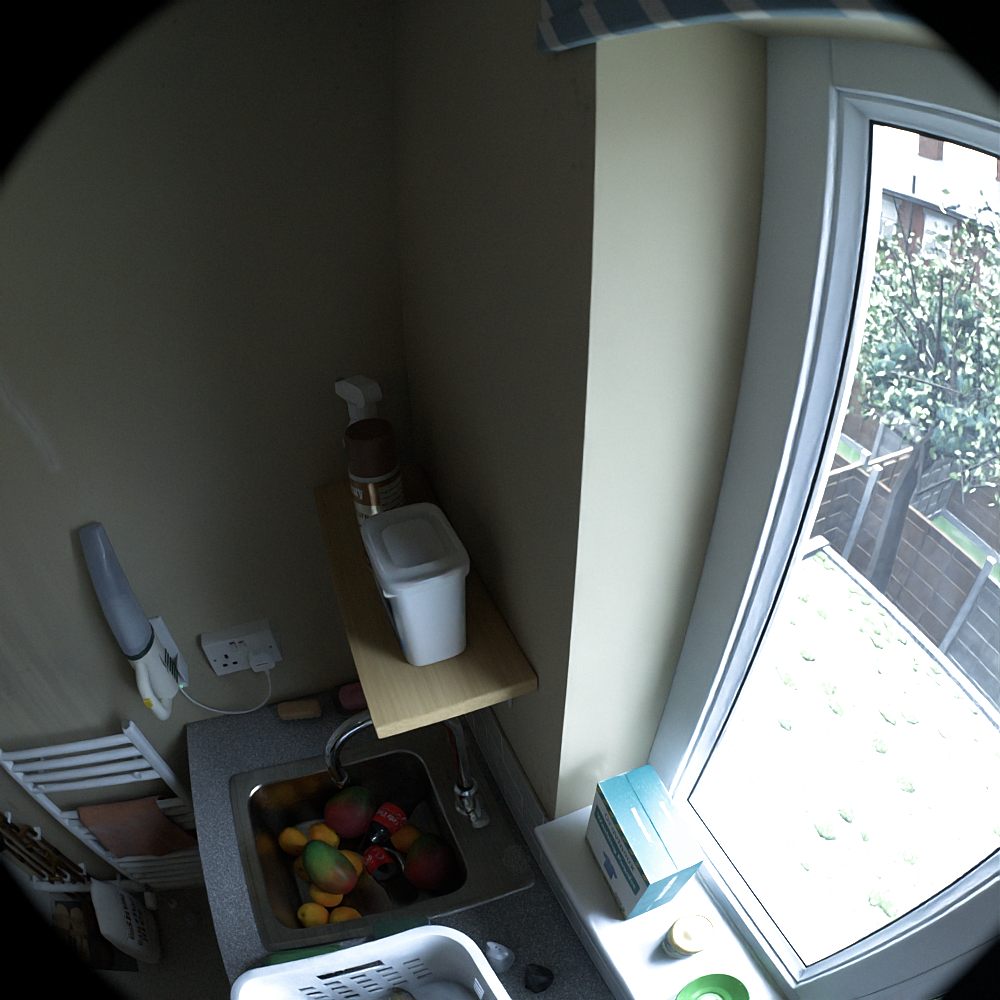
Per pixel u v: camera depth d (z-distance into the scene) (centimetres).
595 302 32.6
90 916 114.7
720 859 60.6
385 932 72.2
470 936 75.5
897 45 16.8
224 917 71.4
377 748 106.0
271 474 86.8
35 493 67.0
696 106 27.1
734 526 45.5
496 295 45.9
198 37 43.5
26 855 99.4
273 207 64.7
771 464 39.7
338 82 57.5
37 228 47.1
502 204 40.1
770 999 45.5
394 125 64.6
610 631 50.7
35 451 63.9
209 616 95.2
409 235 68.6
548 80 28.5
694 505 46.2
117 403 68.4
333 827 99.3
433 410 76.5
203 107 51.0
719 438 43.2
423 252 63.9
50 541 72.2
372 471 64.4
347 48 54.7
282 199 64.6
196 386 73.6
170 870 122.4
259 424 81.5
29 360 56.7
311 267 72.2
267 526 91.4
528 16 27.4
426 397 78.8
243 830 87.2
